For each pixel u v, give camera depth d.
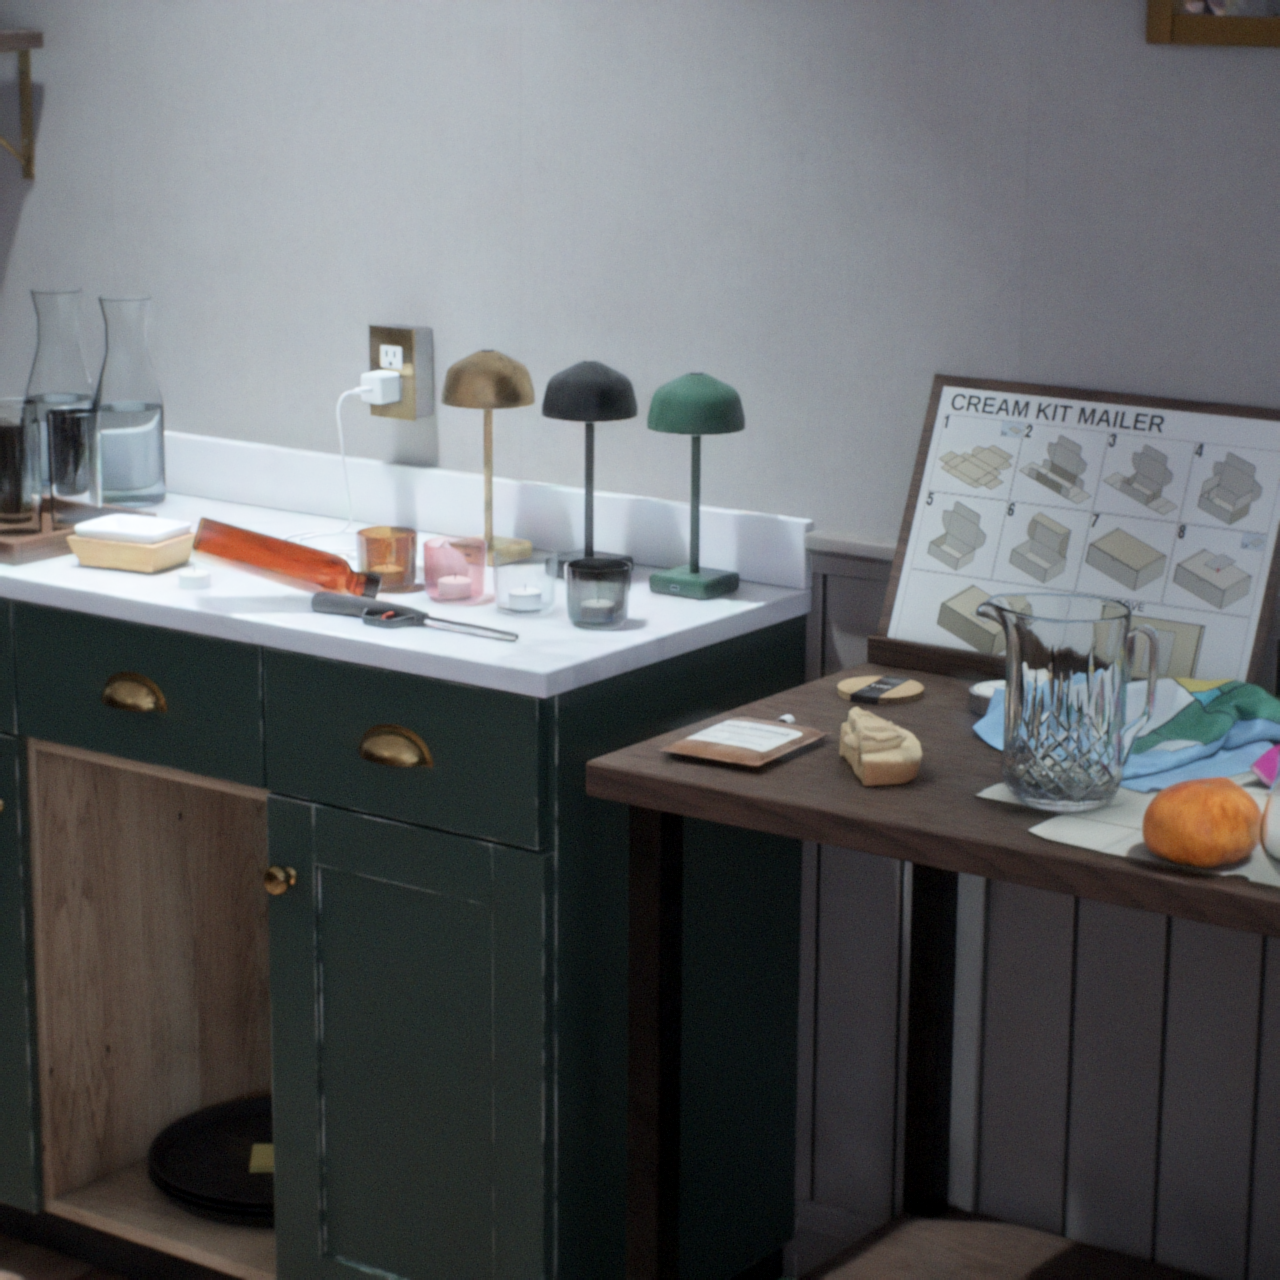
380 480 3.920
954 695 3.263
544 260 3.736
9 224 4.259
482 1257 3.411
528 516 3.791
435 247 3.830
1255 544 3.190
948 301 3.422
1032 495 3.341
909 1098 3.554
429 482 3.873
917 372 3.461
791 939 3.675
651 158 3.618
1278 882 2.629
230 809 4.002
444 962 3.365
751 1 3.500
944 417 3.419
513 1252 3.372
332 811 3.411
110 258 4.158
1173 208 3.245
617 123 3.637
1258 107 3.170
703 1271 3.616
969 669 3.328
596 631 3.363
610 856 3.342
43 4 4.146
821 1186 3.743
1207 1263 3.450
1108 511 3.288
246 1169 3.866
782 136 3.508
